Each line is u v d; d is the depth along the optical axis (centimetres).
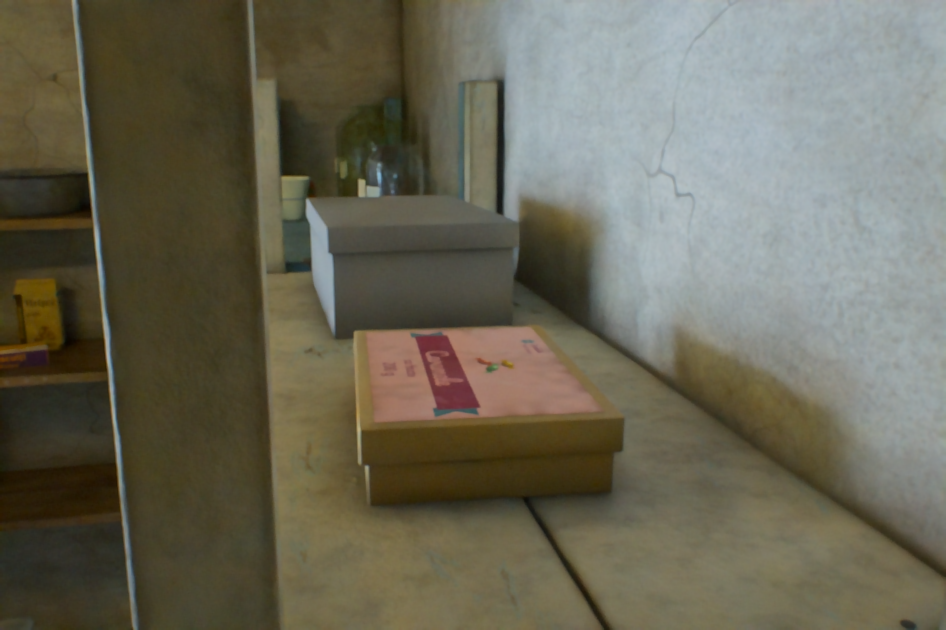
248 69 20.8
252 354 22.3
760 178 55.3
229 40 20.5
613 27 78.3
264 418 22.8
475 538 42.9
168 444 22.4
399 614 36.3
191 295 21.6
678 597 37.7
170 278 21.4
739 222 58.1
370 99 217.1
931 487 41.6
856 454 47.1
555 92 95.7
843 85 46.8
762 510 46.1
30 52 198.5
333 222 82.1
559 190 96.0
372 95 217.0
